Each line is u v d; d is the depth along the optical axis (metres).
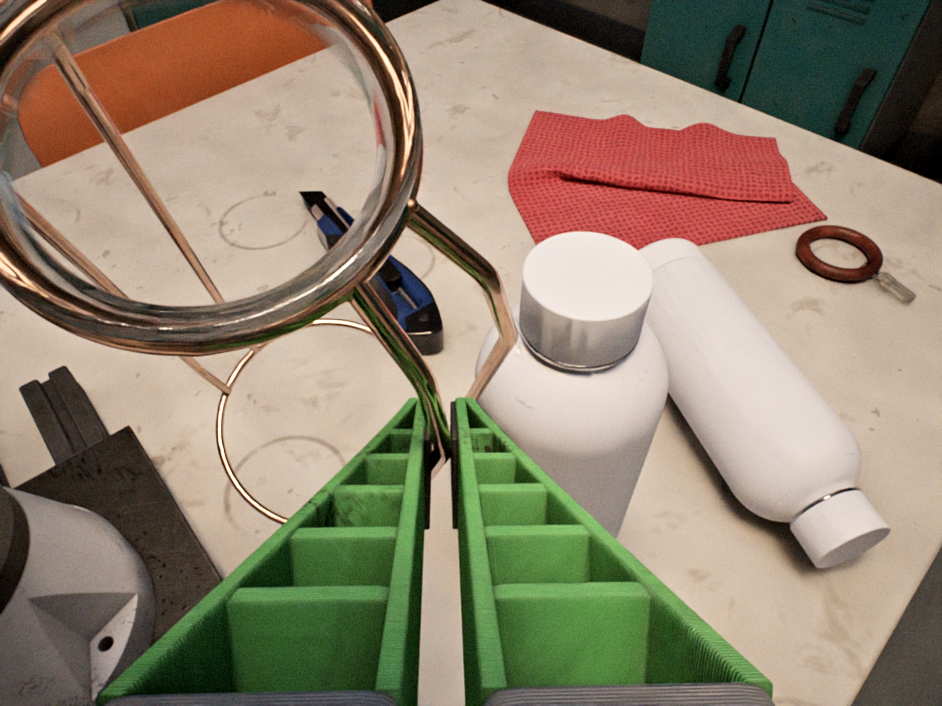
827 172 0.614
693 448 0.424
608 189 0.597
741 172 0.594
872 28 1.354
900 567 0.373
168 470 0.419
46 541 0.273
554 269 0.211
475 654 0.060
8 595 0.249
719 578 0.370
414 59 0.767
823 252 0.543
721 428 0.375
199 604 0.065
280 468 0.419
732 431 0.369
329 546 0.080
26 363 0.478
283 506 0.402
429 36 0.804
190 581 0.335
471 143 0.653
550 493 0.094
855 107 1.425
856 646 0.346
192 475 0.416
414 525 0.083
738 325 0.396
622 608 0.068
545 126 0.666
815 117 1.532
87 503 0.364
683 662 0.063
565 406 0.218
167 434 0.437
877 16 1.337
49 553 0.271
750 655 0.344
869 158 0.628
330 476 0.415
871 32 1.360
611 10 2.270
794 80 1.520
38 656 0.259
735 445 0.367
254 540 0.388
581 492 0.246
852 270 0.512
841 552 0.341
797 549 0.380
